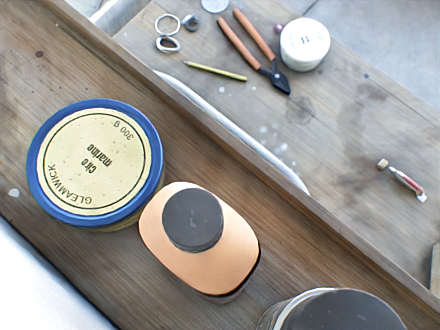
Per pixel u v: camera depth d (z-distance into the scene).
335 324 0.229
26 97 0.488
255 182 0.460
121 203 0.408
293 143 1.007
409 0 2.137
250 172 0.463
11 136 0.475
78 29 0.499
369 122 1.021
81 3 1.455
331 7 2.126
